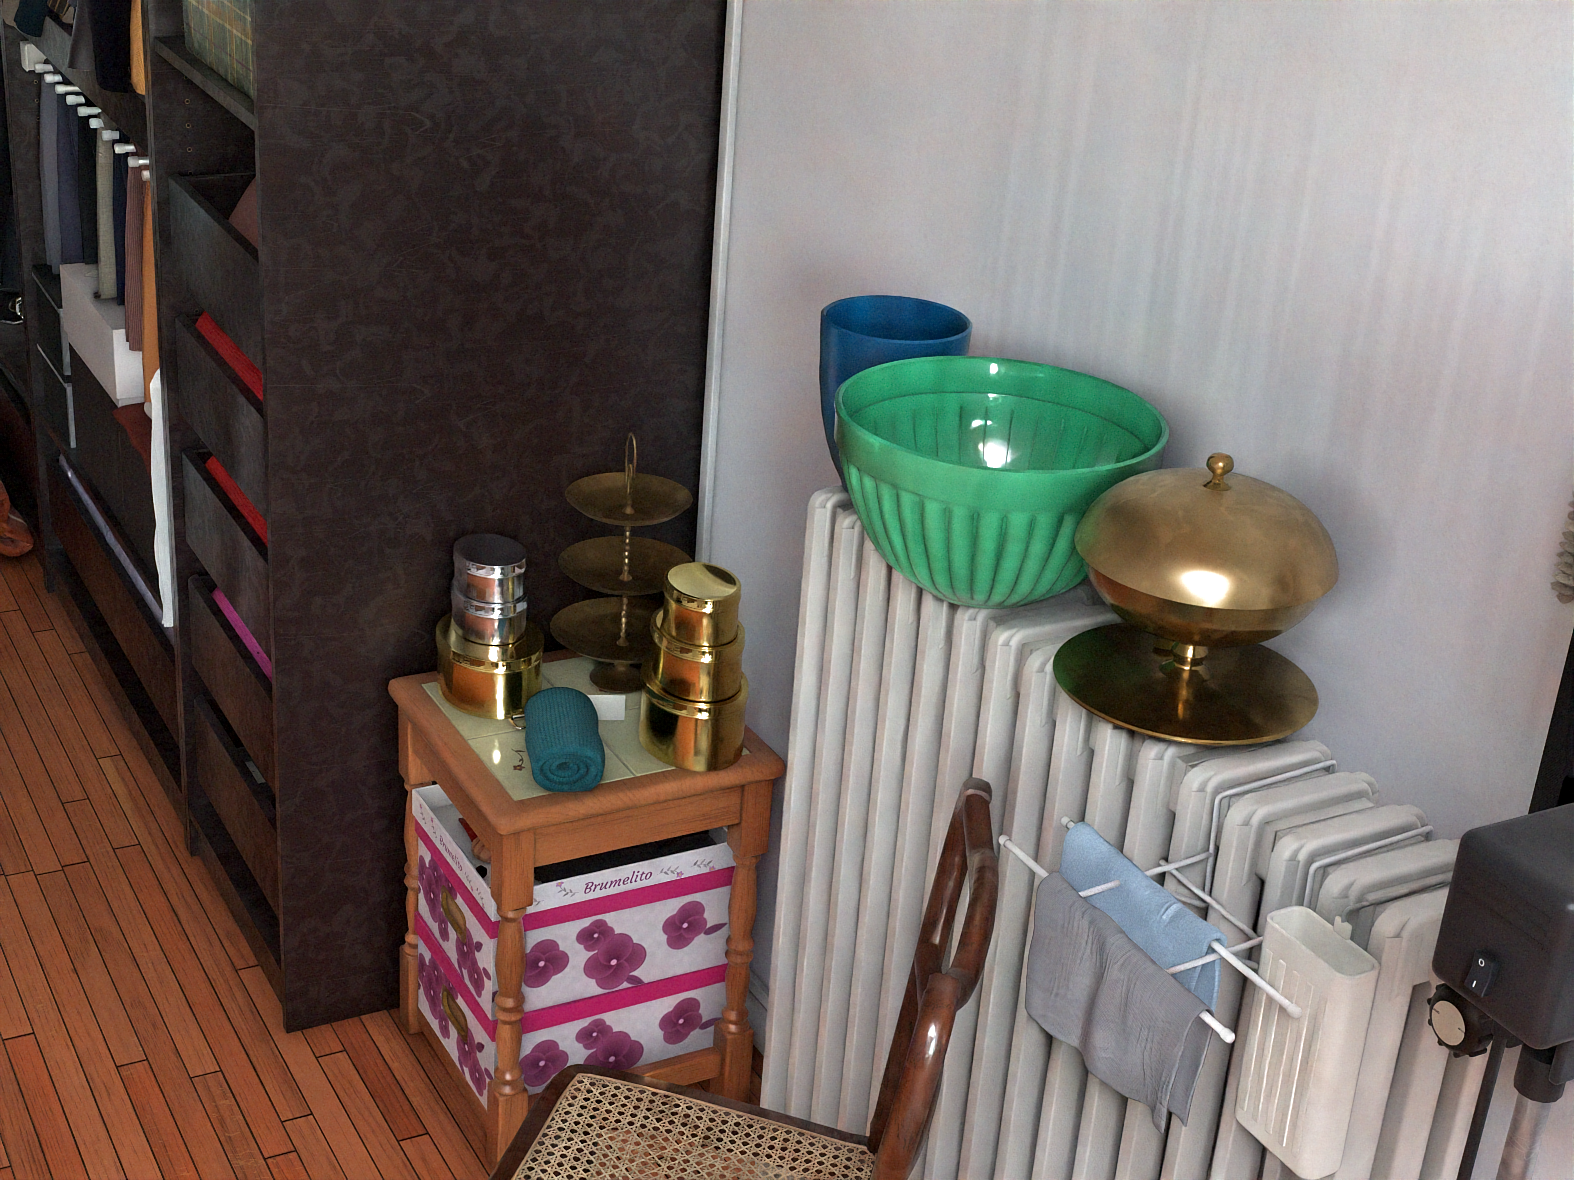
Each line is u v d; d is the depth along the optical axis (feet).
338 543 8.808
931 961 6.524
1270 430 6.247
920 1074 5.337
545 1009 8.849
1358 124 5.767
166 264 9.632
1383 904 5.258
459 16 8.170
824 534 7.320
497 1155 8.851
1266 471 6.288
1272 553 5.653
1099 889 5.576
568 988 8.876
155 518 10.740
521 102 8.425
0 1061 9.347
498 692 8.779
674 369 9.236
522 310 8.784
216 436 9.327
